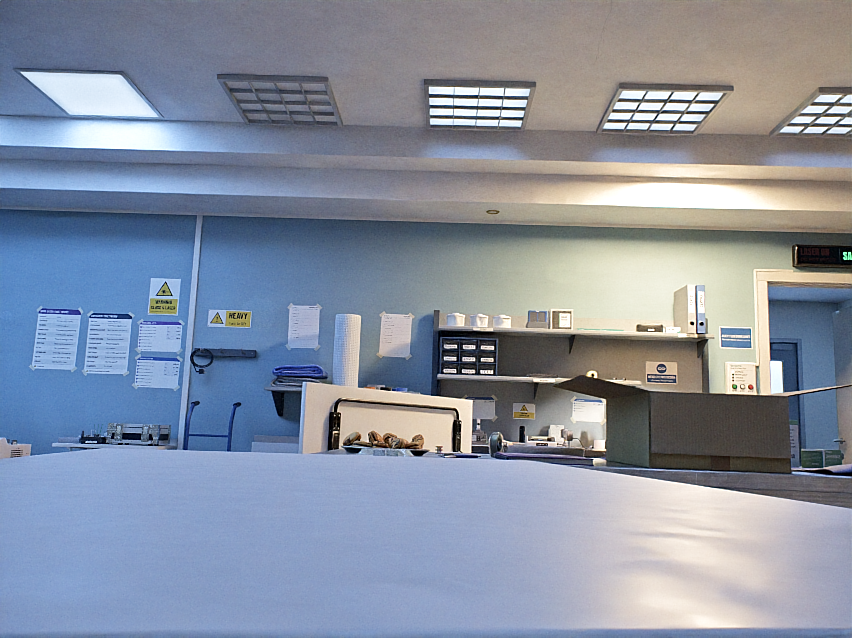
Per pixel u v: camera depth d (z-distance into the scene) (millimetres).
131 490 414
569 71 3913
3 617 143
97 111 4619
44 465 611
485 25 3502
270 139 4696
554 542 268
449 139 4672
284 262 5252
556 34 3559
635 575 210
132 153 4776
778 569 230
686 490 581
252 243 5277
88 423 5108
